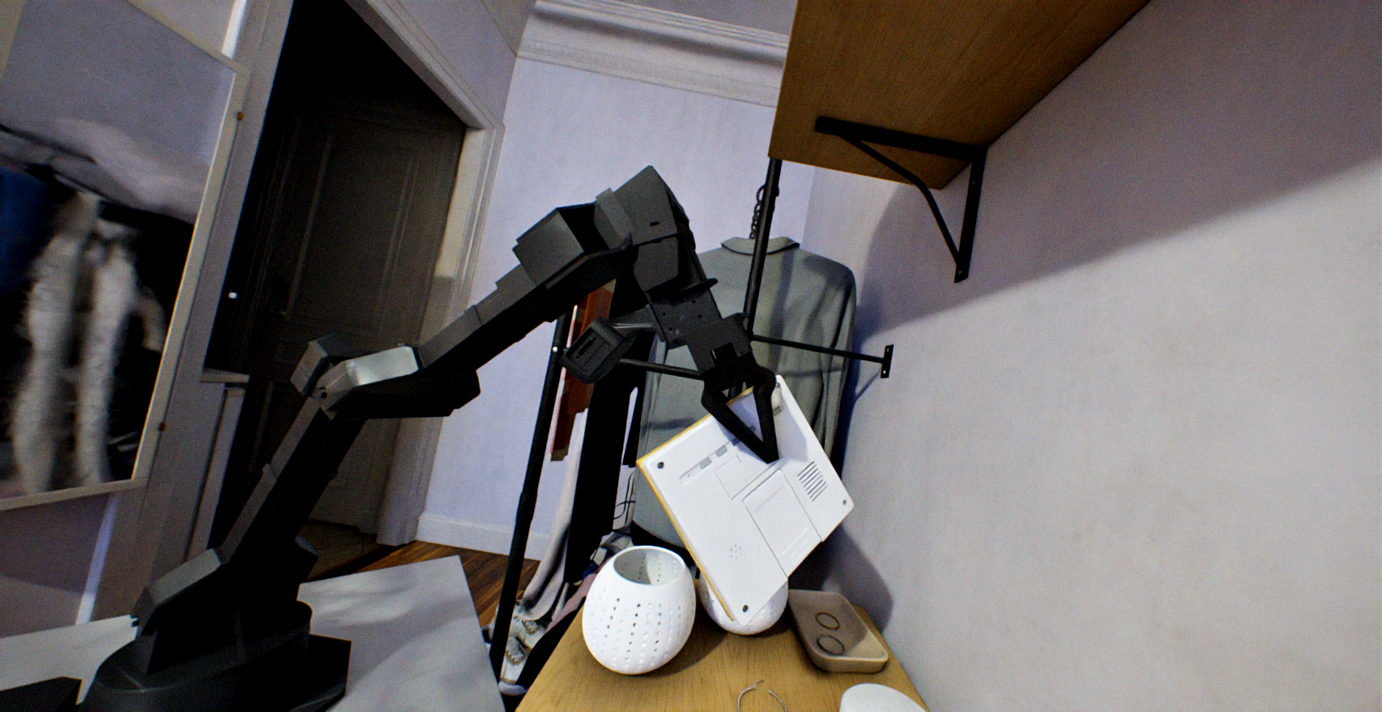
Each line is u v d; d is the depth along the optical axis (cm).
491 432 187.4
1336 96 18.6
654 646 32.2
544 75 196.0
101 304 75.6
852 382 81.0
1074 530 27.7
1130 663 22.8
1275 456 18.5
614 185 194.6
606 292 76.6
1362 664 15.1
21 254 66.3
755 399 24.5
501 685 109.7
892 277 69.6
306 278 188.4
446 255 180.6
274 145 188.1
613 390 98.5
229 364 183.2
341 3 191.5
